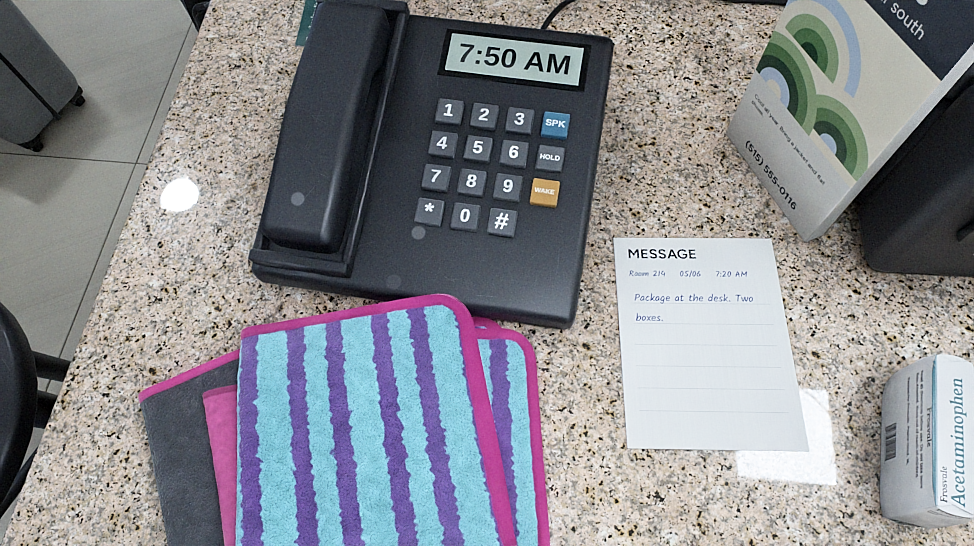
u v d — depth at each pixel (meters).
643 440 0.399
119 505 0.393
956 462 0.338
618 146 0.491
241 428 0.379
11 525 0.390
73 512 0.392
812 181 0.422
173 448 0.393
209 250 0.464
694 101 0.507
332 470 0.372
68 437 0.411
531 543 0.369
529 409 0.406
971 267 0.416
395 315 0.415
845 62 0.360
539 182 0.430
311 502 0.365
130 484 0.398
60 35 1.783
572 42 0.457
